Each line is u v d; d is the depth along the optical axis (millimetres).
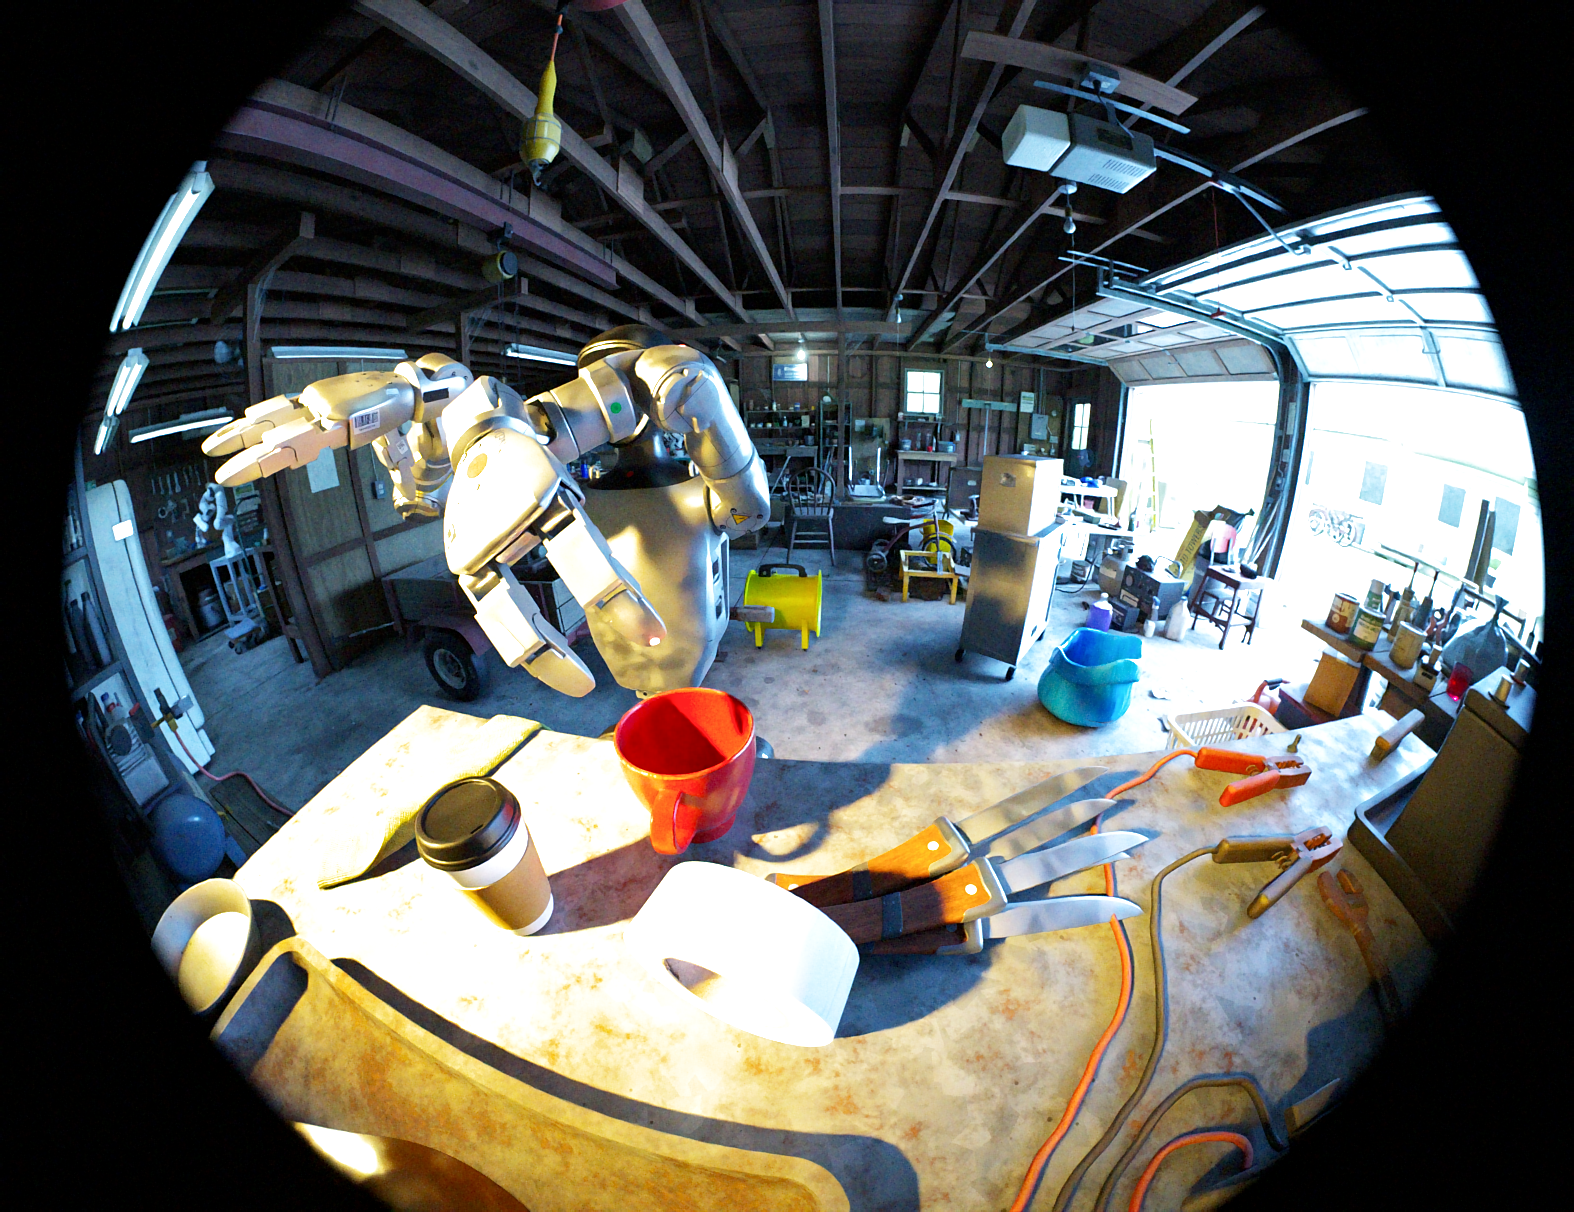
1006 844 258
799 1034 147
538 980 182
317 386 205
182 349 1179
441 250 3711
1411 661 616
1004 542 1954
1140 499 6427
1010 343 4893
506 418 227
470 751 355
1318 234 851
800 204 3910
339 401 208
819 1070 152
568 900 239
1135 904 218
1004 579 2002
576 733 1699
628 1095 131
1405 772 214
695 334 5209
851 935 198
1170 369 3870
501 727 393
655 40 791
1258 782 264
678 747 341
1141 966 176
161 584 1720
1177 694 1841
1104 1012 156
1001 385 7127
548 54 1213
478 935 199
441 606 1773
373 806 273
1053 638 2503
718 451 413
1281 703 1179
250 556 2923
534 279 4011
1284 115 489
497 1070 124
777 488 8213
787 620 2348
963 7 887
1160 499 5969
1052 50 685
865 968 209
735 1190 90
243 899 126
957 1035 164
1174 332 3002
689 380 326
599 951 208
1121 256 3830
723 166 1685
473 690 1762
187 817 302
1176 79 589
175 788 305
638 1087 136
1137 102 801
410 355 3948
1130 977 168
